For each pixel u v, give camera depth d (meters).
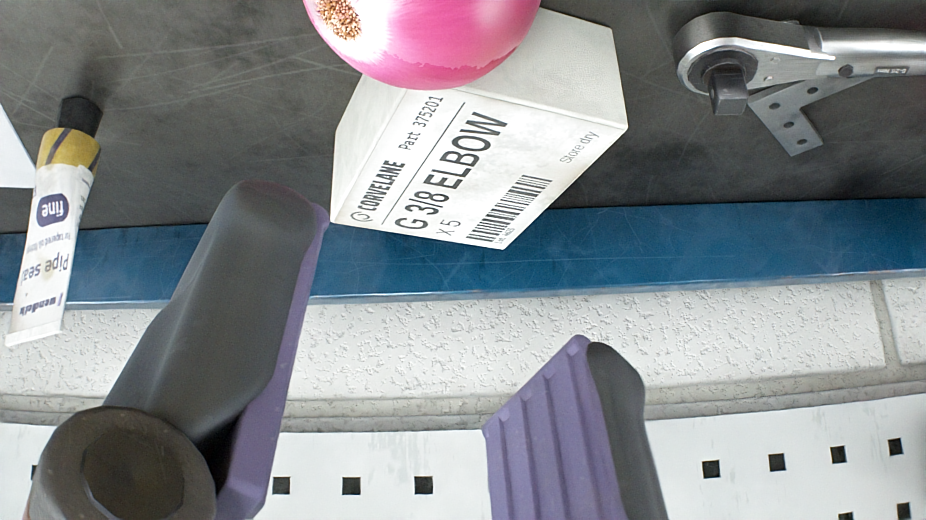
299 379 0.447
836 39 0.283
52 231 0.304
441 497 0.393
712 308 0.455
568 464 0.100
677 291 0.460
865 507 0.376
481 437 0.406
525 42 0.280
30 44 0.294
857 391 0.426
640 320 0.454
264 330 0.076
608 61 0.294
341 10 0.204
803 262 0.419
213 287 0.078
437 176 0.310
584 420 0.101
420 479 0.419
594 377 0.106
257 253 0.084
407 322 0.459
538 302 0.461
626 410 0.103
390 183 0.314
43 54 0.301
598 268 0.423
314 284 0.425
